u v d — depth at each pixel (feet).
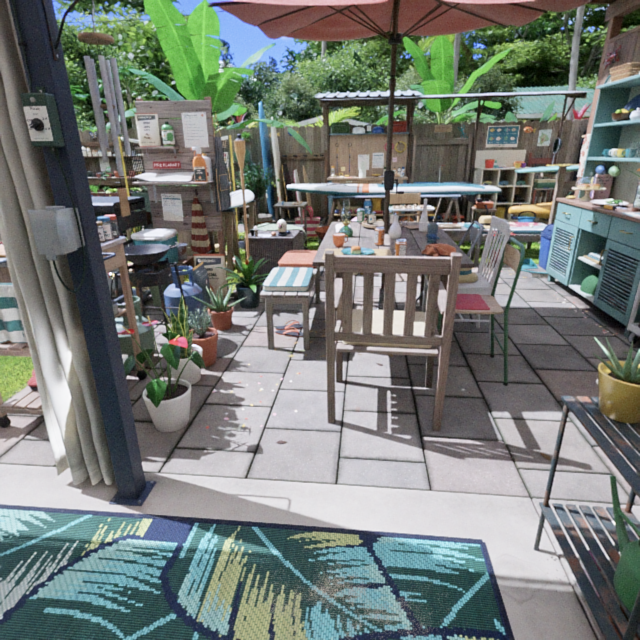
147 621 4.442
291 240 14.504
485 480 6.276
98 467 6.131
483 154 27.602
